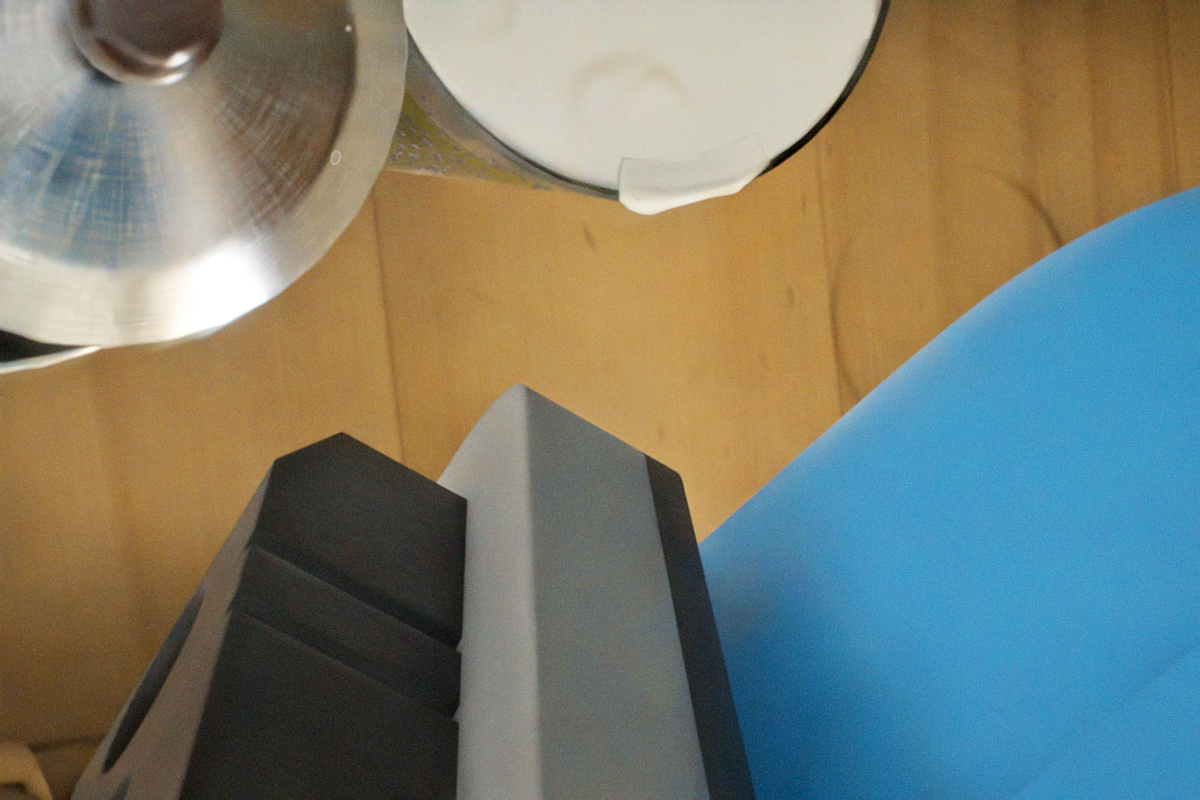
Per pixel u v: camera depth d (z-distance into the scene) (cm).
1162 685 5.4
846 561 6.8
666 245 42.9
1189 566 5.7
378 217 39.9
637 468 6.7
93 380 37.4
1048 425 6.6
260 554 5.4
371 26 23.9
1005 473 6.5
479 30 26.8
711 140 28.6
